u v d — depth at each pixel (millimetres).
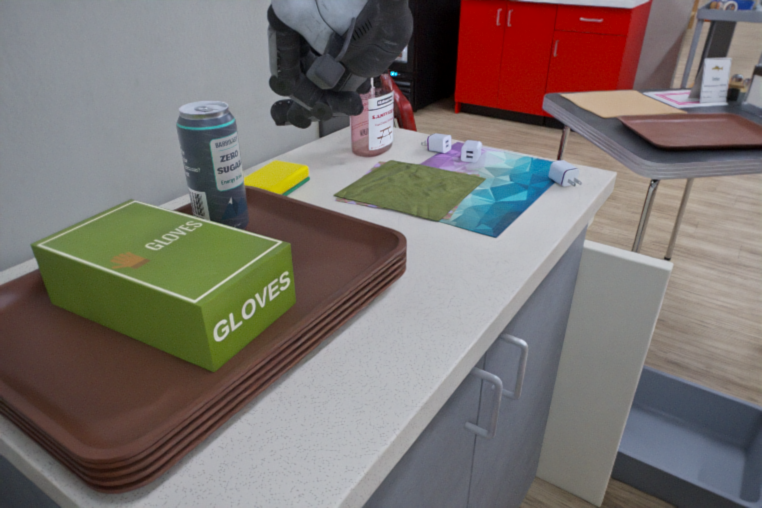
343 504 422
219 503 415
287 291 555
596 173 974
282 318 553
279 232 709
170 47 820
